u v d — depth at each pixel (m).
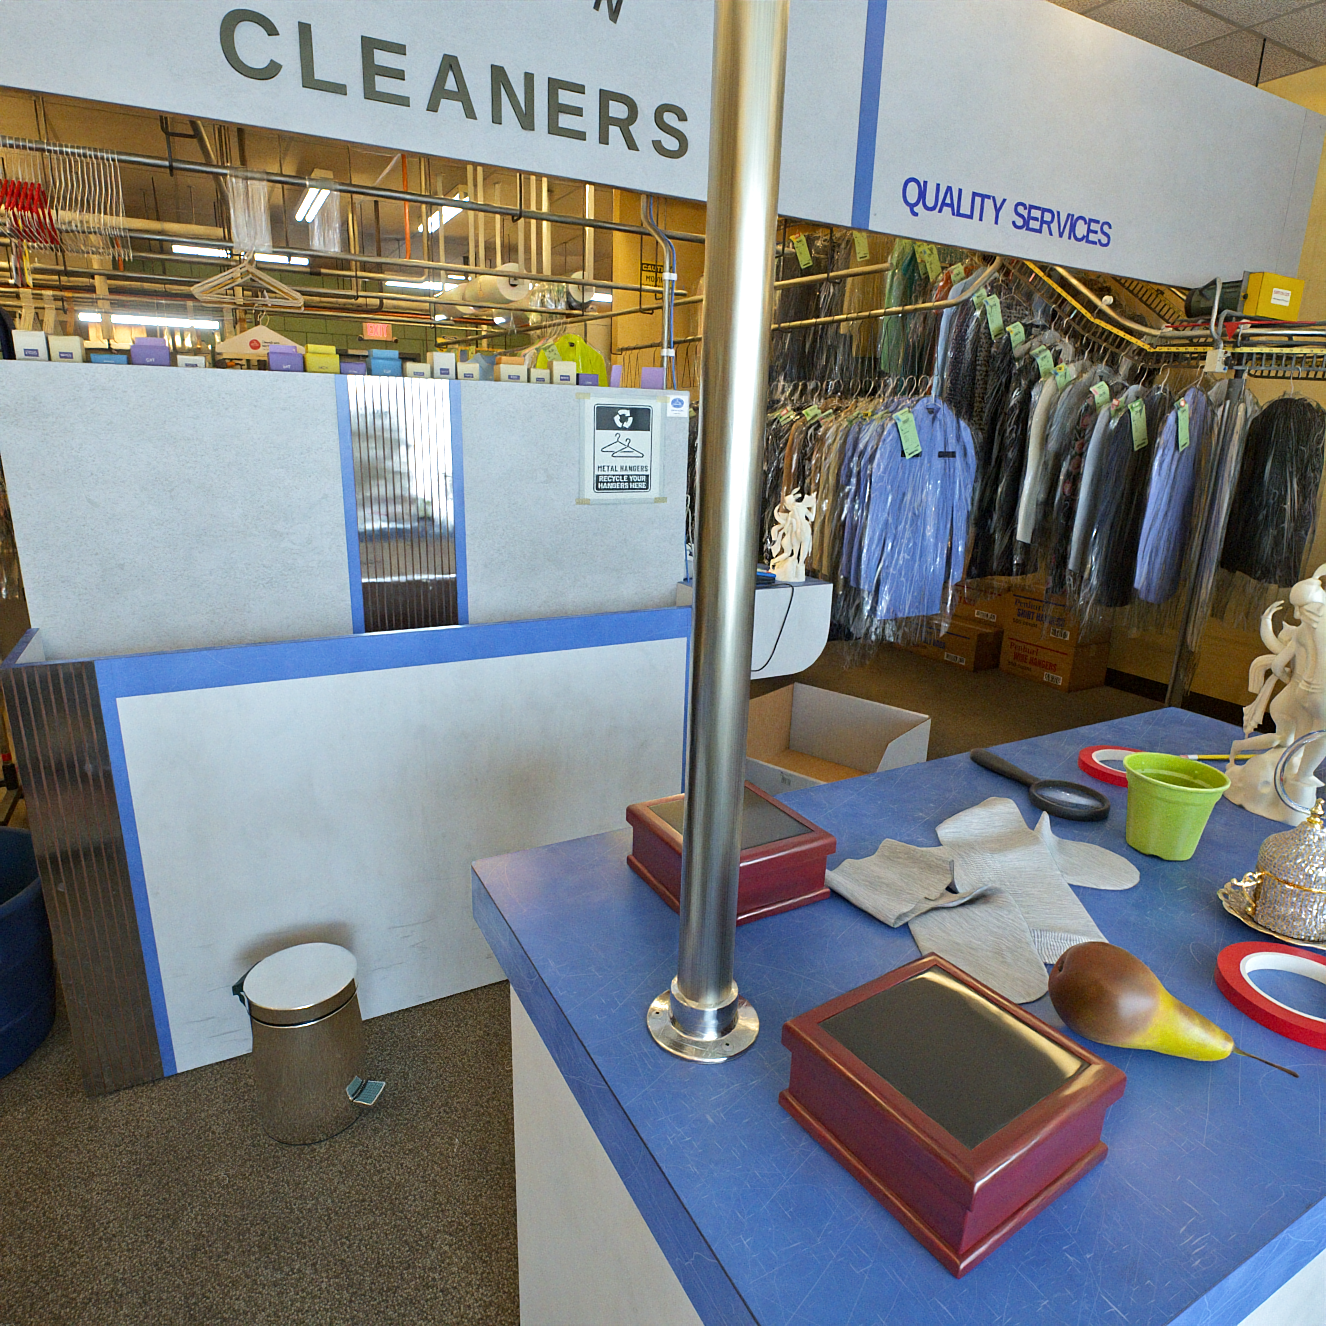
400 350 10.234
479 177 4.862
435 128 1.908
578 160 2.076
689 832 0.534
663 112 2.137
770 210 0.434
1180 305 4.073
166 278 3.702
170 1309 1.266
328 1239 1.387
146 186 5.906
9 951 1.646
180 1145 1.557
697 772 0.519
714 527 0.475
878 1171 0.454
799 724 3.519
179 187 5.922
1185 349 2.984
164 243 7.914
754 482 0.471
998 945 0.678
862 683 4.550
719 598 0.485
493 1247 1.384
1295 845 0.691
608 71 2.055
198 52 1.670
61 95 1.595
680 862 0.697
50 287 5.404
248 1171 1.508
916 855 0.778
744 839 0.716
